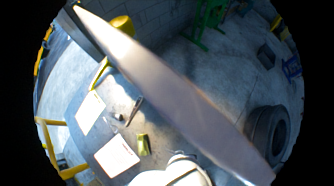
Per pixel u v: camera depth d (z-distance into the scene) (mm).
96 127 361
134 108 369
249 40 1709
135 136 353
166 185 87
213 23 1357
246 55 1571
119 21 407
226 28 1787
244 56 1562
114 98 396
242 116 1266
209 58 1539
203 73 1467
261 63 1529
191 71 1479
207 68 1489
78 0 227
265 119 814
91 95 402
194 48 1598
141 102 388
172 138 349
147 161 325
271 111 785
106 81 419
